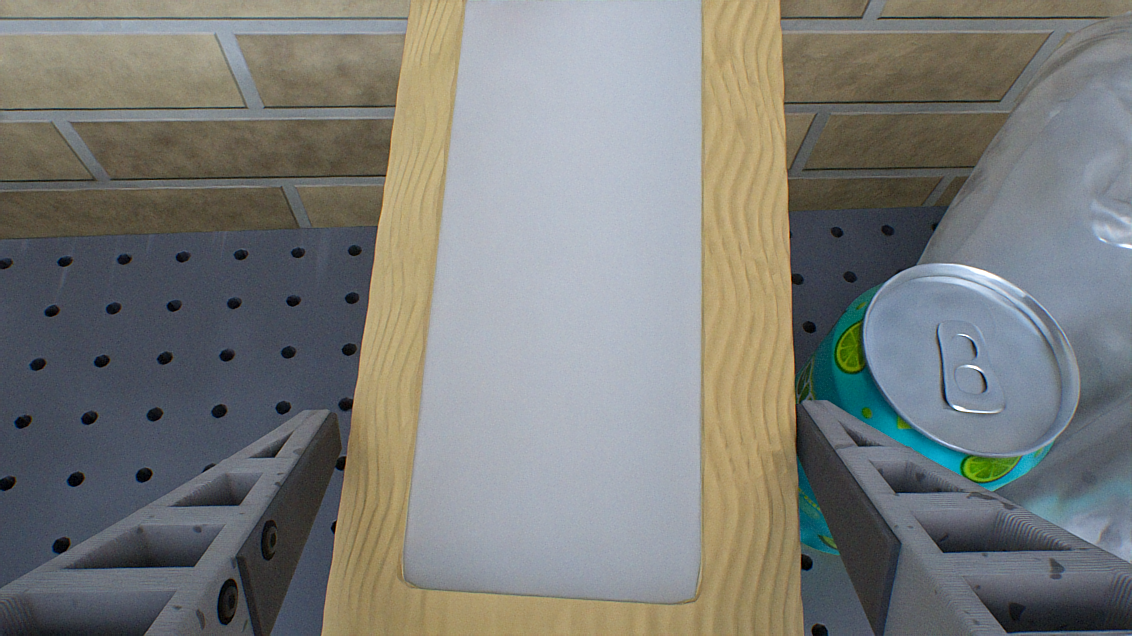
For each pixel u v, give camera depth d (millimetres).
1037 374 217
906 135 533
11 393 314
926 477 99
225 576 82
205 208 559
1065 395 213
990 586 79
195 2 406
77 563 84
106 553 87
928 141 540
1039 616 81
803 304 352
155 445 307
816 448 110
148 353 326
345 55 443
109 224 569
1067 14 447
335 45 436
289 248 353
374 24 425
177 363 324
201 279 343
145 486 299
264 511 93
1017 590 79
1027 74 488
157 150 503
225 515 91
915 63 474
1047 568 79
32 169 512
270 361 327
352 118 488
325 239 356
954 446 201
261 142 502
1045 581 79
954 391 211
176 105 469
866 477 97
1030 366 218
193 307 337
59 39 422
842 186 580
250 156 513
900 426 209
